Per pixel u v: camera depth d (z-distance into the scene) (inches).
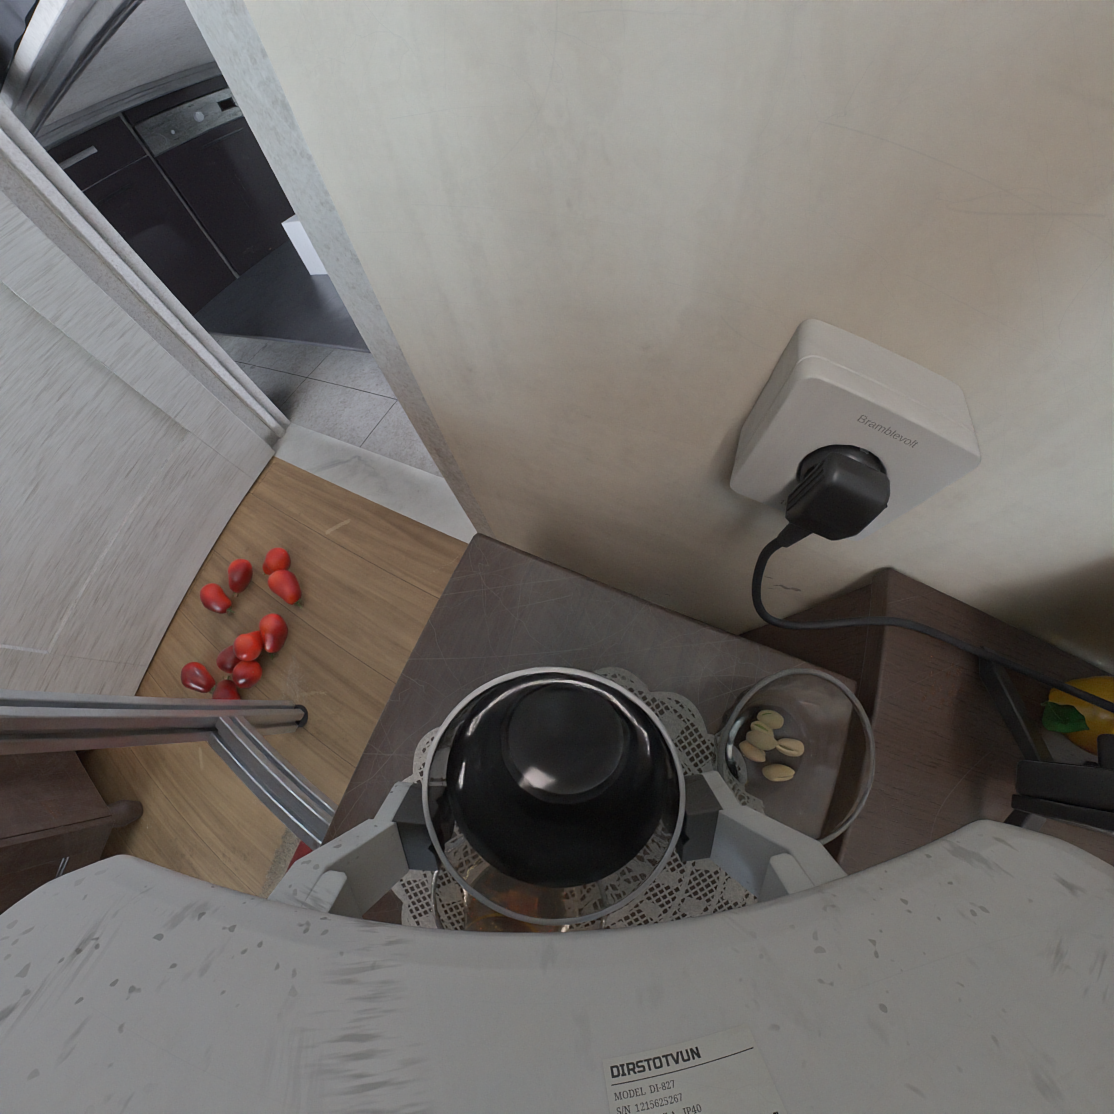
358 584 27.54
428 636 8.75
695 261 4.73
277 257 39.44
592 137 3.57
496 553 9.60
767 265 4.27
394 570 27.94
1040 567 5.63
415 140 4.14
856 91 2.06
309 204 5.70
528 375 8.87
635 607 8.90
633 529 14.31
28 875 9.93
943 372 4.08
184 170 30.77
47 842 11.19
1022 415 3.74
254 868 18.18
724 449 8.29
